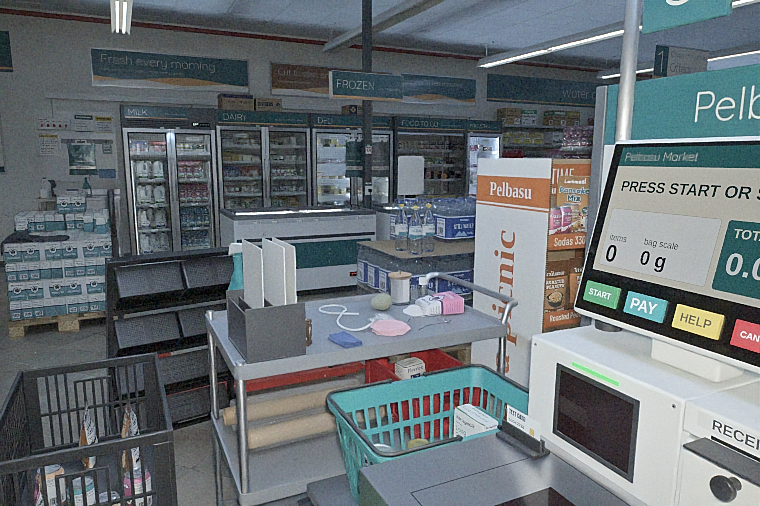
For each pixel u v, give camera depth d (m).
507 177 1.900
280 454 1.661
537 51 7.395
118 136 7.315
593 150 1.252
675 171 0.882
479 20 7.142
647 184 0.924
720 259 0.794
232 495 2.285
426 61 9.130
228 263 2.303
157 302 2.222
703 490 0.744
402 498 0.853
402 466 0.942
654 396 0.818
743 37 8.051
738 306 0.761
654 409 0.820
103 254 4.431
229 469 1.567
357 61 8.606
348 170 6.011
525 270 1.849
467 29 7.644
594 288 0.977
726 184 0.805
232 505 1.977
